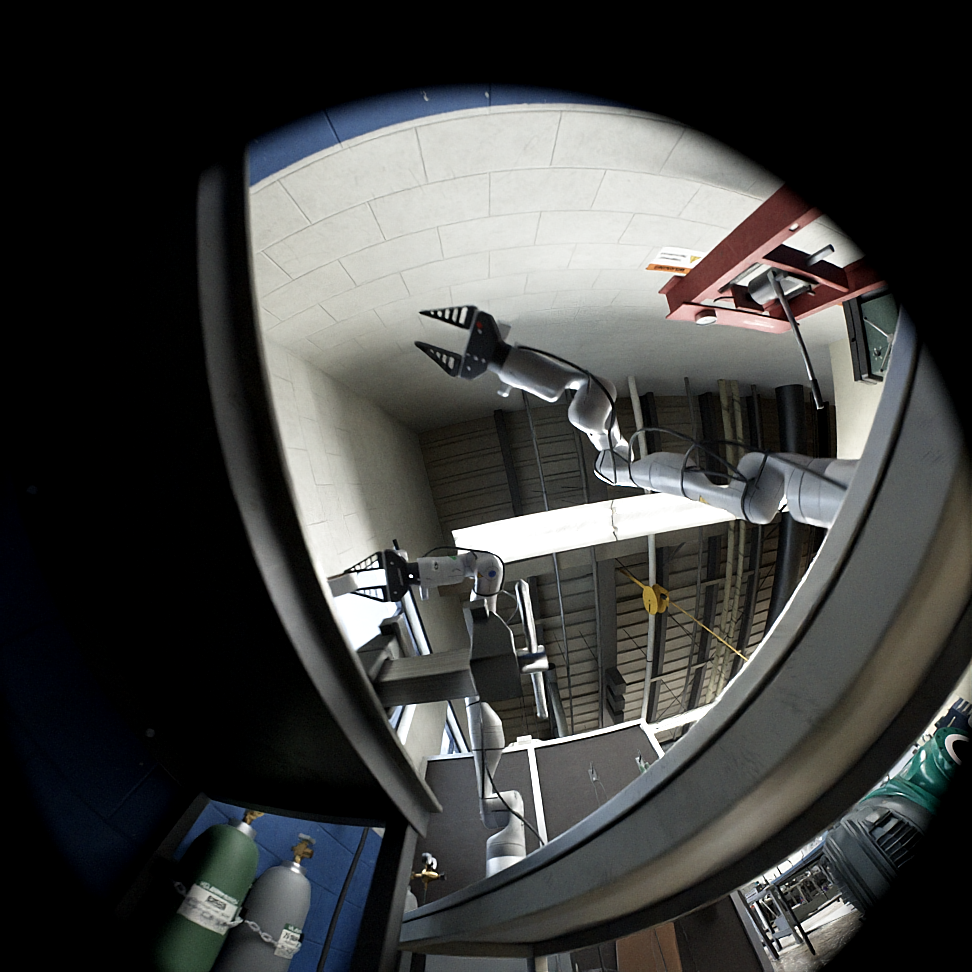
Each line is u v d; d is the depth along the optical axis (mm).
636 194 455
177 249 126
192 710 387
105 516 251
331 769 413
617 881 121
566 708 5901
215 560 280
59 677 232
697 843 106
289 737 388
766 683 109
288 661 330
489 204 536
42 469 203
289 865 543
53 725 198
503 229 665
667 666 5573
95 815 211
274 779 445
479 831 1344
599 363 2311
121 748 320
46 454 195
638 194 453
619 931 312
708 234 568
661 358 2160
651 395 3494
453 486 4356
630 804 146
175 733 427
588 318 1443
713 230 538
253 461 228
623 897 251
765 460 291
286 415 1115
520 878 192
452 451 4162
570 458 4154
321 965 381
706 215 472
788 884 3932
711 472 381
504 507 4426
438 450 4155
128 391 190
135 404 199
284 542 269
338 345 1248
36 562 209
